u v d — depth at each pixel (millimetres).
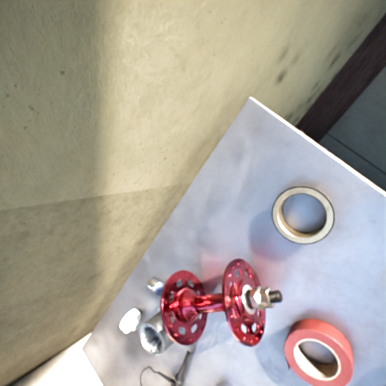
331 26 305
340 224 212
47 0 101
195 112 231
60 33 113
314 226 223
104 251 300
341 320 220
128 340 394
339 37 348
